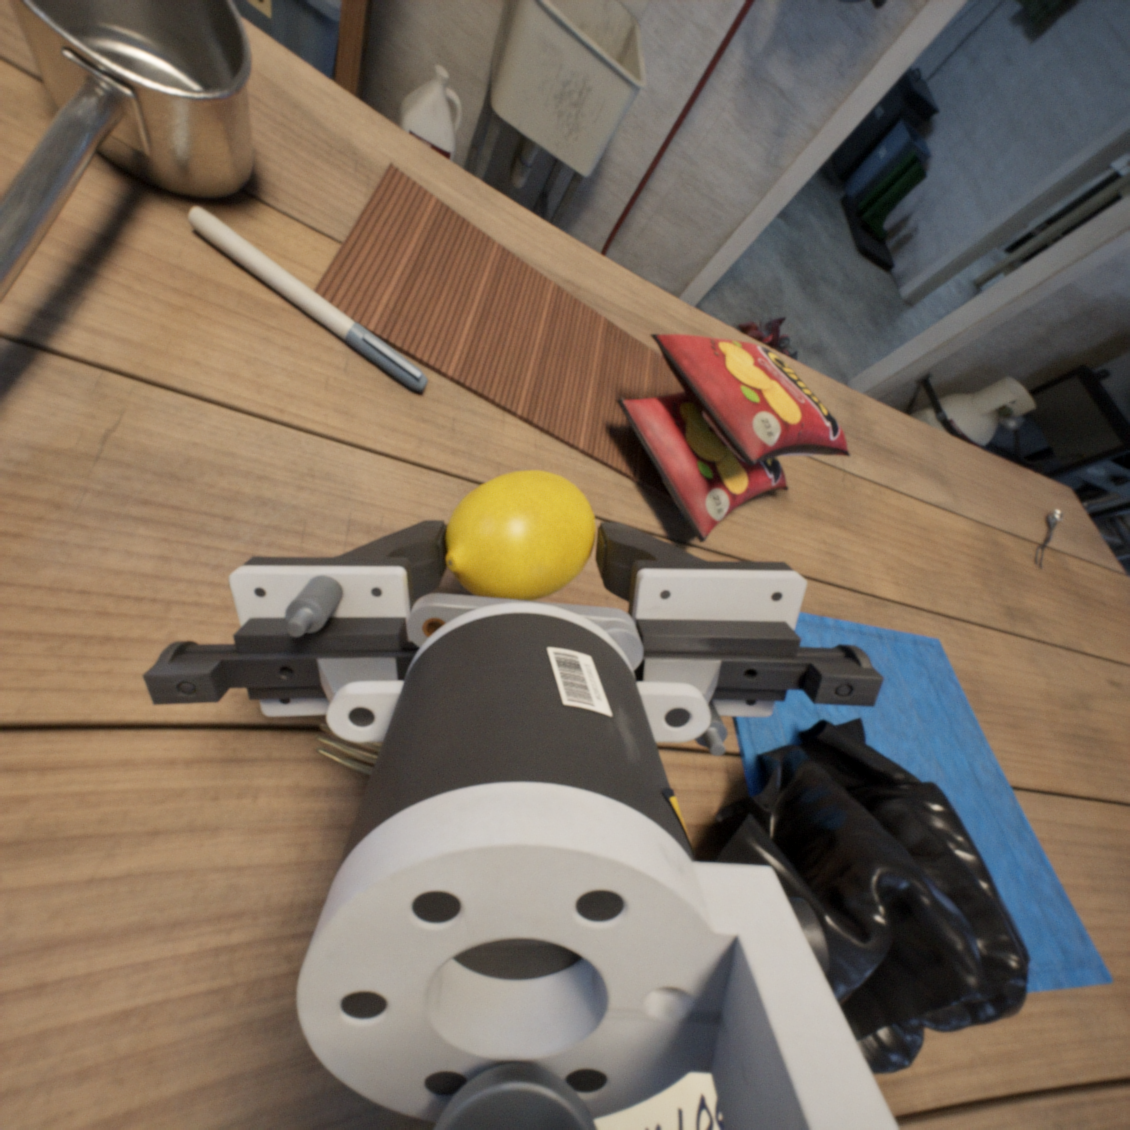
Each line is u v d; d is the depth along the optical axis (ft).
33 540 0.669
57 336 0.776
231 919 0.616
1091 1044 1.218
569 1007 0.256
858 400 2.148
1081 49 11.620
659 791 0.253
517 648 0.302
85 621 0.658
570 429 1.216
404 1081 0.252
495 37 5.244
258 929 0.623
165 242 0.914
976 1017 0.862
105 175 0.913
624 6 5.052
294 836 0.667
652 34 5.246
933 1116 0.971
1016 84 12.408
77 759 0.609
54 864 0.576
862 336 10.961
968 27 13.718
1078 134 11.193
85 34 0.952
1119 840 1.617
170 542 0.730
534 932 0.213
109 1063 0.550
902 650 1.516
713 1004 0.232
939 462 2.263
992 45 13.102
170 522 0.740
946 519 2.060
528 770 0.222
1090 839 1.554
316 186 1.138
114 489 0.727
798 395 1.206
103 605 0.671
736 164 6.152
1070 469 8.342
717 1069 0.243
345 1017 0.233
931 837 0.956
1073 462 8.351
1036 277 7.729
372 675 0.400
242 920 0.620
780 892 0.229
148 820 0.615
